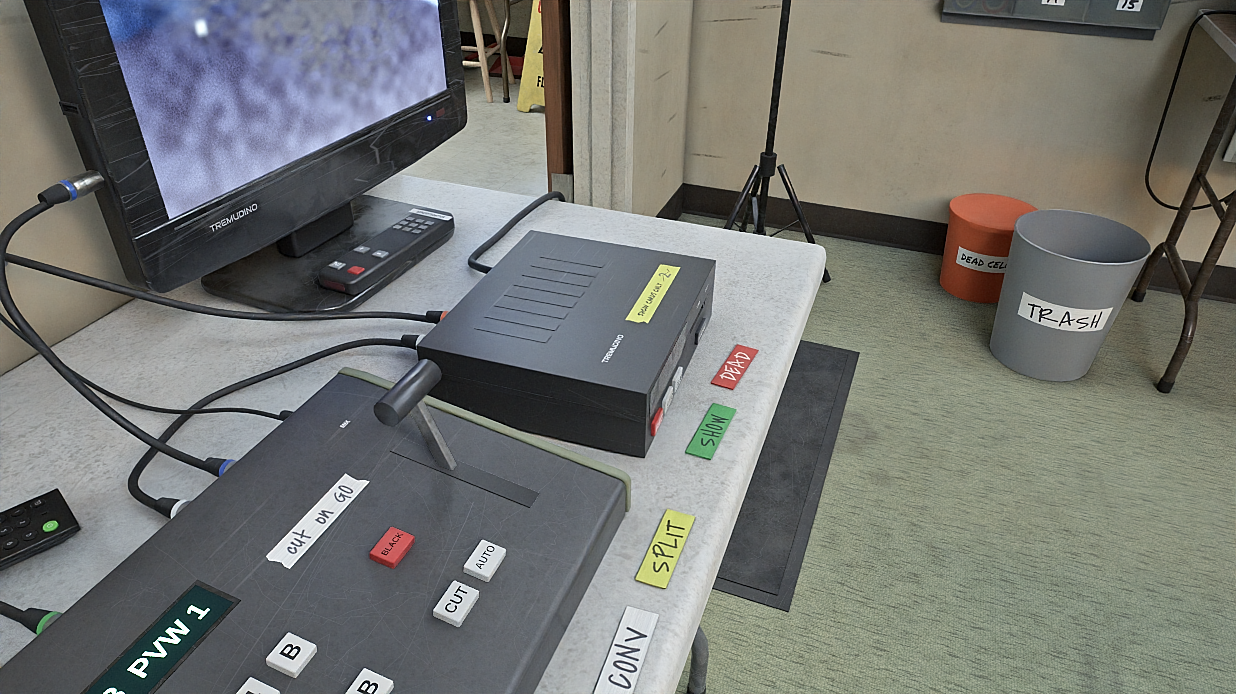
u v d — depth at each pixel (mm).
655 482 580
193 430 621
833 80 2344
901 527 1555
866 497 1621
